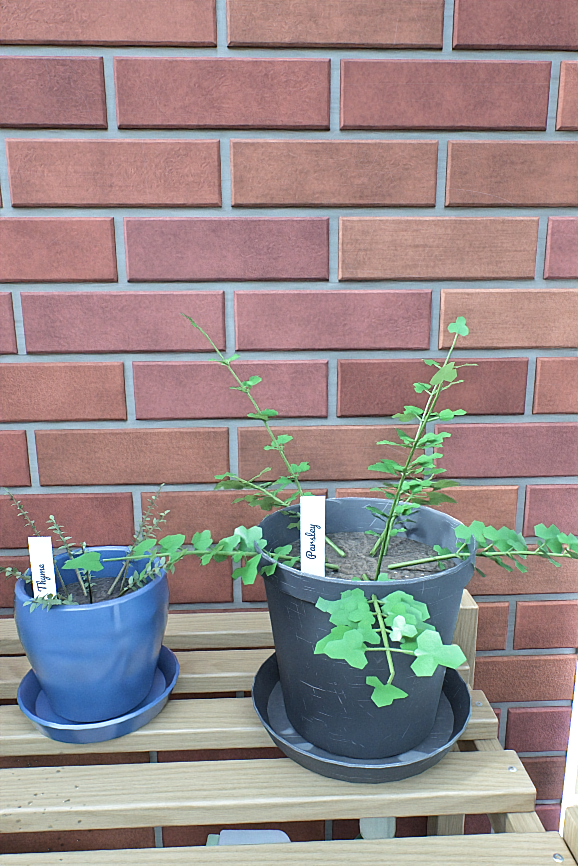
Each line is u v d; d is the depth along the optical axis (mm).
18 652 678
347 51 631
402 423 721
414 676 468
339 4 616
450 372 362
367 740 481
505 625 778
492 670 792
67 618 487
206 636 683
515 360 704
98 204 649
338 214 666
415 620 384
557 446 729
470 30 627
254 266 669
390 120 642
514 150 654
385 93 636
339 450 719
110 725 508
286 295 677
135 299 671
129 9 610
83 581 598
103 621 493
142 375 690
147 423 708
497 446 726
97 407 695
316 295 679
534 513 746
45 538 507
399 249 672
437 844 421
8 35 610
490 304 689
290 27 619
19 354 684
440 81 636
